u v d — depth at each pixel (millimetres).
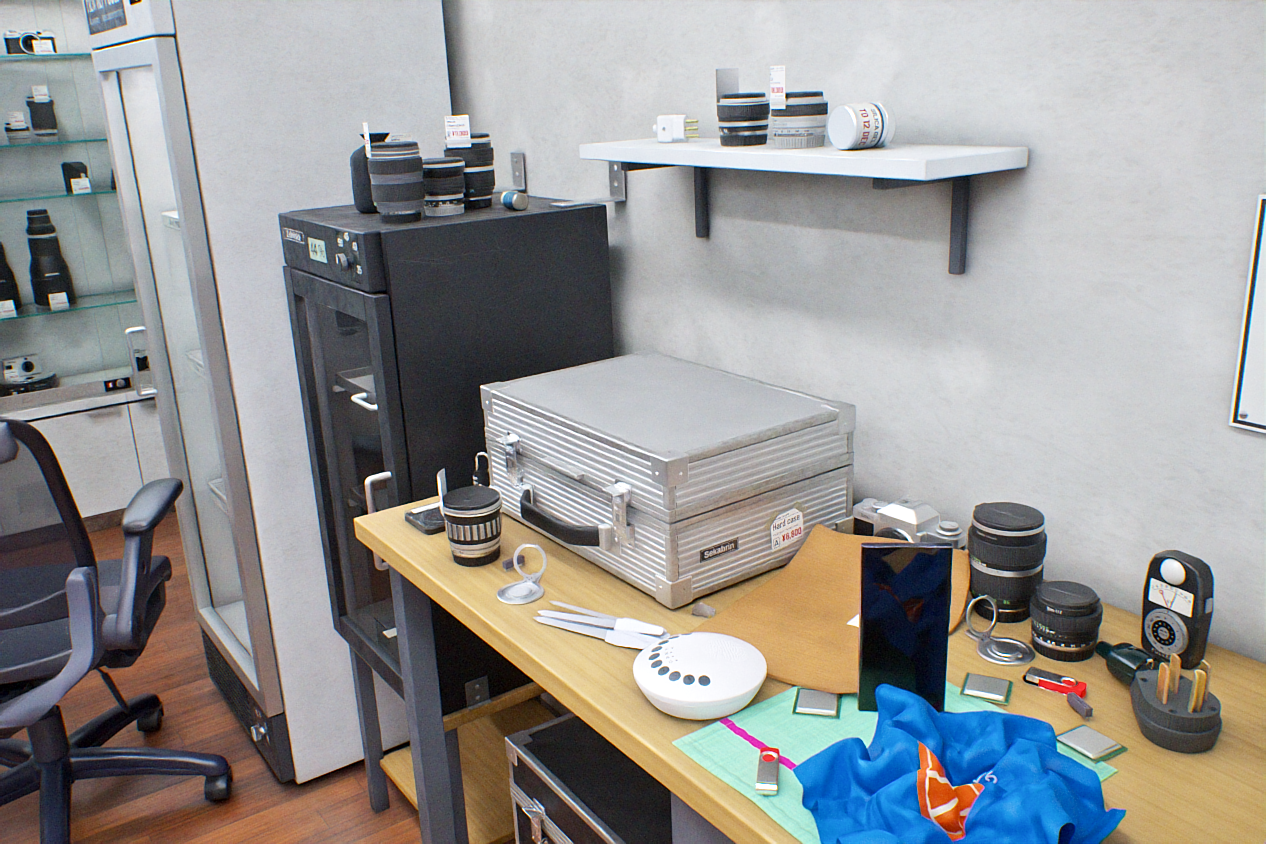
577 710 1064
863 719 985
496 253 1619
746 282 1560
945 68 1208
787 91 1414
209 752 2392
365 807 2185
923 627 964
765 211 1496
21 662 1922
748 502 1231
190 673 2722
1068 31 1081
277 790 2251
